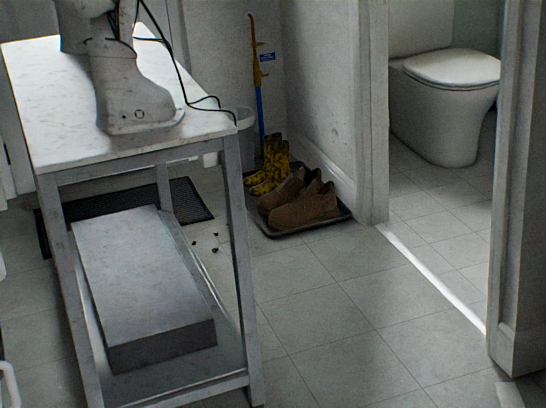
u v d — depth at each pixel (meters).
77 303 2.008
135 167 1.912
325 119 3.427
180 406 2.407
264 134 3.848
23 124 2.078
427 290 2.832
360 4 2.850
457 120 3.491
